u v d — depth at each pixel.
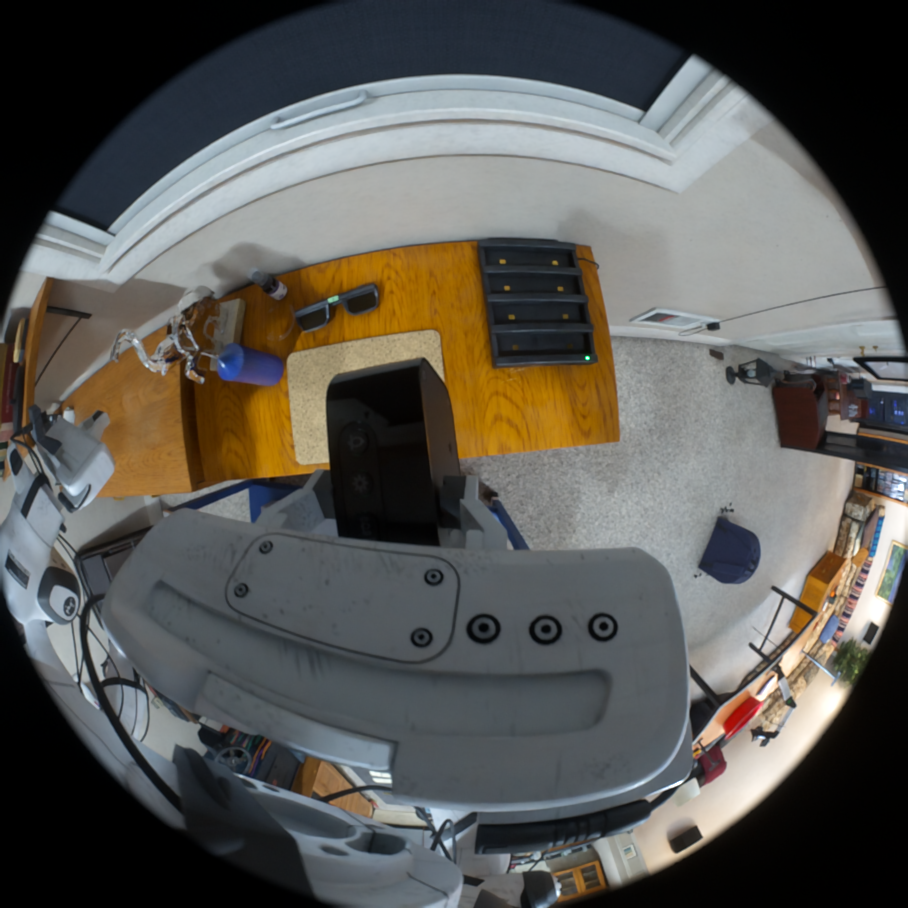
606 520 1.376
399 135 0.204
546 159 0.258
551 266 0.451
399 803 0.839
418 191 0.333
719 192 0.204
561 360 0.472
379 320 0.491
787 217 0.145
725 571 1.180
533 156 0.243
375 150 0.220
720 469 1.359
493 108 0.159
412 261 0.478
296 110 0.138
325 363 0.494
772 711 1.044
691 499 1.376
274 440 0.513
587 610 0.066
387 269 0.479
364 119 0.160
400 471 0.122
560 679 0.054
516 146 0.226
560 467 1.340
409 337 0.492
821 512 1.464
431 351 0.495
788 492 1.404
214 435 0.509
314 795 1.102
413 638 0.063
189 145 0.108
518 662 0.057
